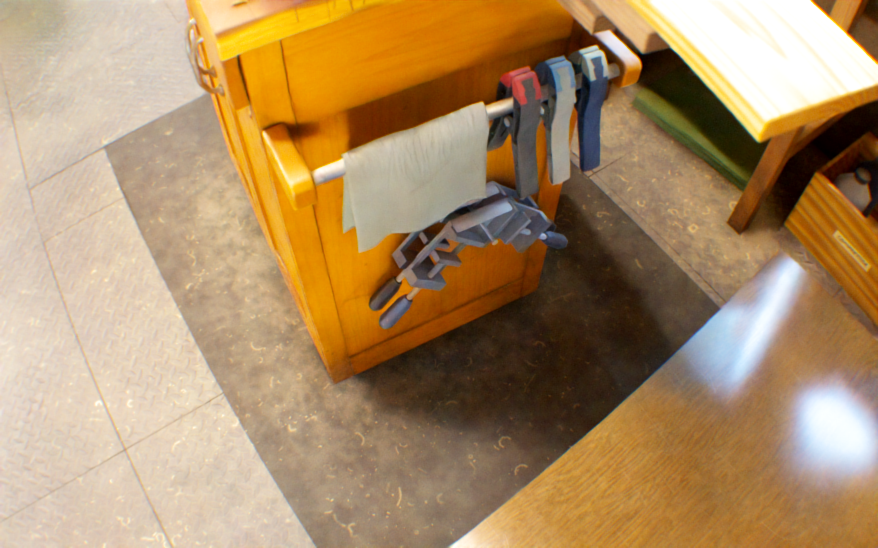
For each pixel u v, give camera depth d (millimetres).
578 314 1375
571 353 1327
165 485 1144
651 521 719
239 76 601
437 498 1161
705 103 1697
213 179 1547
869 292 1352
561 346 1335
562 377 1298
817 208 1399
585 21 502
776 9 418
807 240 1470
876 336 1356
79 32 1892
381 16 625
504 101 702
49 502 1099
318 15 539
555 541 707
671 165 1611
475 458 1205
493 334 1346
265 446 1201
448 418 1246
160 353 1294
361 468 1187
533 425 1242
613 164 1604
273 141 651
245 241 1451
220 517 1119
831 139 1614
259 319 1347
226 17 509
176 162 1576
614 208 1529
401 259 929
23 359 1264
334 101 683
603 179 1576
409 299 952
